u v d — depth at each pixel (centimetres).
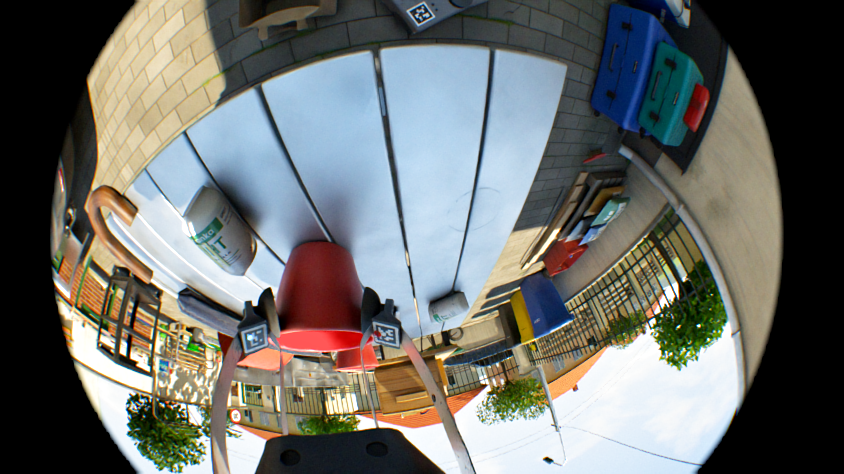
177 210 11.6
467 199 20.5
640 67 34.6
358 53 8.7
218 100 44.7
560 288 272.8
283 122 10.6
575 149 105.3
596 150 106.9
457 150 15.7
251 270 21.3
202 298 21.9
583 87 70.1
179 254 15.4
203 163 10.2
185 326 195.5
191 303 18.9
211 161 10.2
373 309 14.9
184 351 240.6
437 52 9.4
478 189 19.7
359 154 14.1
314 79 9.2
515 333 332.4
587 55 54.6
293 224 17.7
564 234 176.7
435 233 23.7
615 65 47.5
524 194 21.7
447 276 33.8
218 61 33.4
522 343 299.3
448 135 14.5
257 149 11.2
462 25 48.9
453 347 86.6
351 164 14.6
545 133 15.5
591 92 72.1
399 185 17.3
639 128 60.7
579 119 86.9
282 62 46.0
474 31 50.9
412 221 21.3
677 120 31.7
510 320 349.5
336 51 49.6
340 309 15.5
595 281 201.5
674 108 29.6
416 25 38.6
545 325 226.7
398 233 22.3
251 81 46.2
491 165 17.5
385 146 14.2
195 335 197.0
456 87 11.5
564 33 47.6
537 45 54.6
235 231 12.9
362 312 14.3
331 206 17.3
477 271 35.2
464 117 13.5
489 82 11.8
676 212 64.0
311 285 15.9
